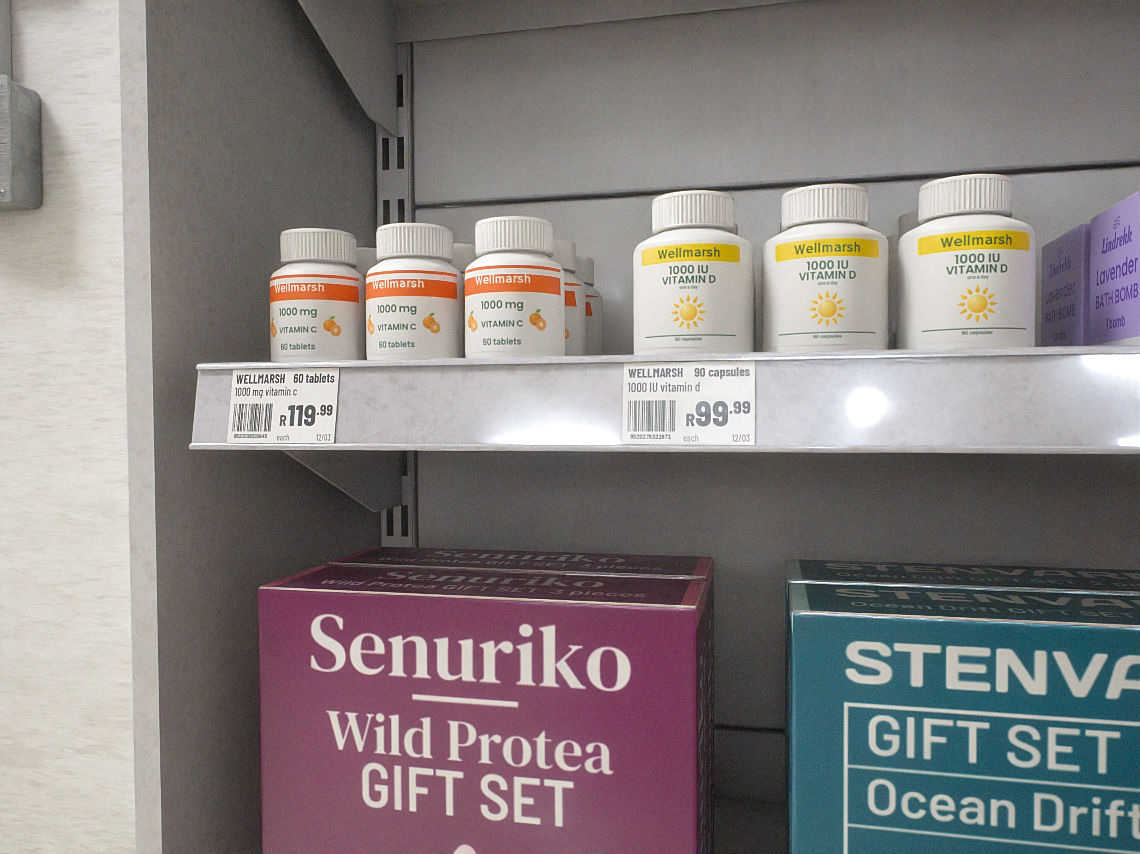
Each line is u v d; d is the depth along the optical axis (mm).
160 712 467
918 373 383
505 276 443
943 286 401
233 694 531
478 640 454
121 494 898
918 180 632
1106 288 426
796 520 656
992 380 376
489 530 709
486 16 693
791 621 428
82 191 898
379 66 680
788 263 420
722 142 660
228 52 526
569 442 413
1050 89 610
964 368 380
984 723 401
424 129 711
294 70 599
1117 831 389
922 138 629
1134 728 387
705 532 671
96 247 897
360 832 472
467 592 464
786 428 392
